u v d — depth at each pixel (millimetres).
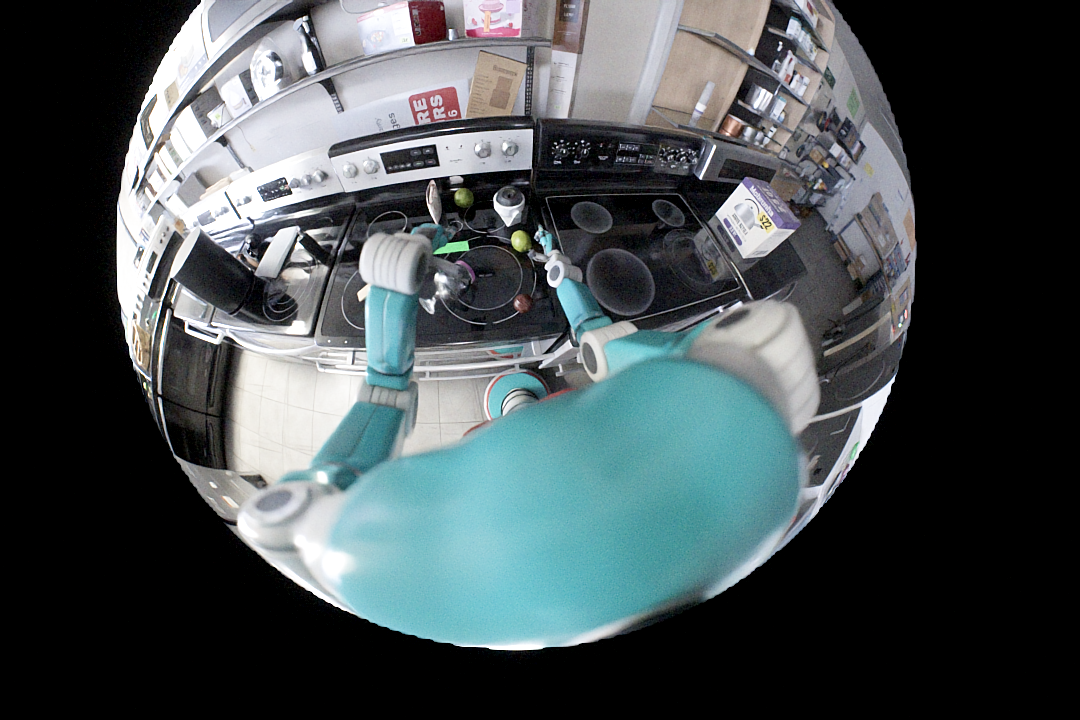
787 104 885
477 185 829
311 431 861
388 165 669
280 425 813
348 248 663
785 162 1519
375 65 868
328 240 683
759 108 904
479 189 834
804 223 2281
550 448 51
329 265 617
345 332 495
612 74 1090
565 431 57
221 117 450
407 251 199
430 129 620
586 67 1056
